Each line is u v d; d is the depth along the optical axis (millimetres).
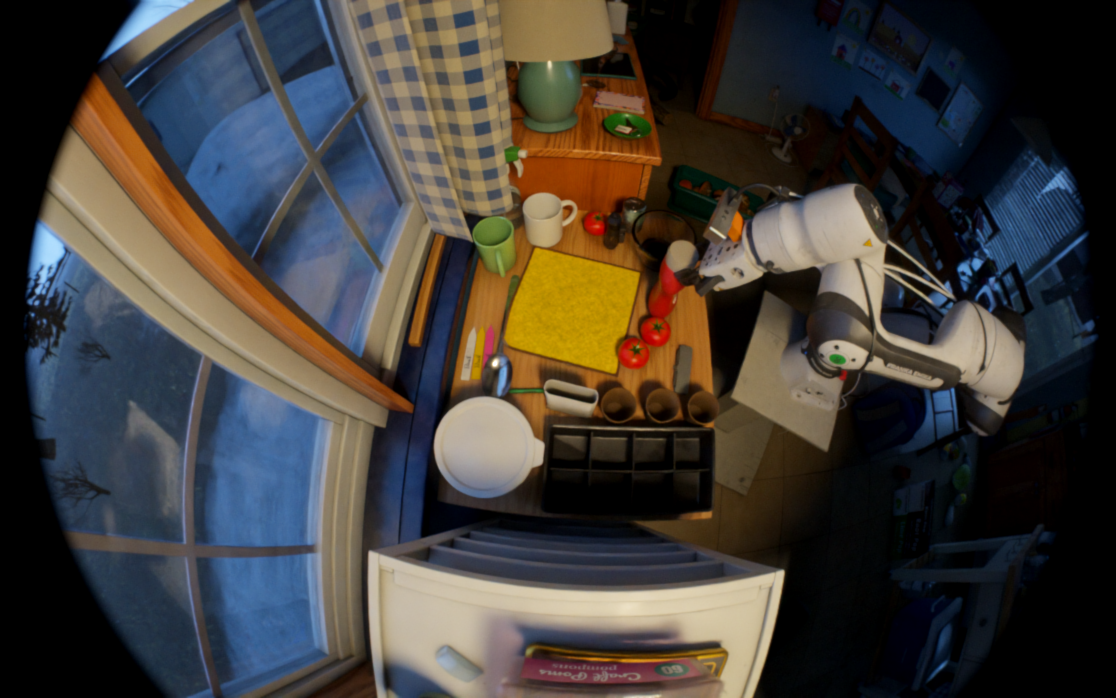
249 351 262
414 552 310
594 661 208
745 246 425
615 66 900
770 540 1106
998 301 723
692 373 678
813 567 1020
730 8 1253
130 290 107
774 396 776
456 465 525
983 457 979
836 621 854
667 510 537
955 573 410
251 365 298
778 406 765
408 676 203
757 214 404
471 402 563
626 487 593
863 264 307
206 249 156
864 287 294
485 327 720
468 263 739
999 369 157
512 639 234
